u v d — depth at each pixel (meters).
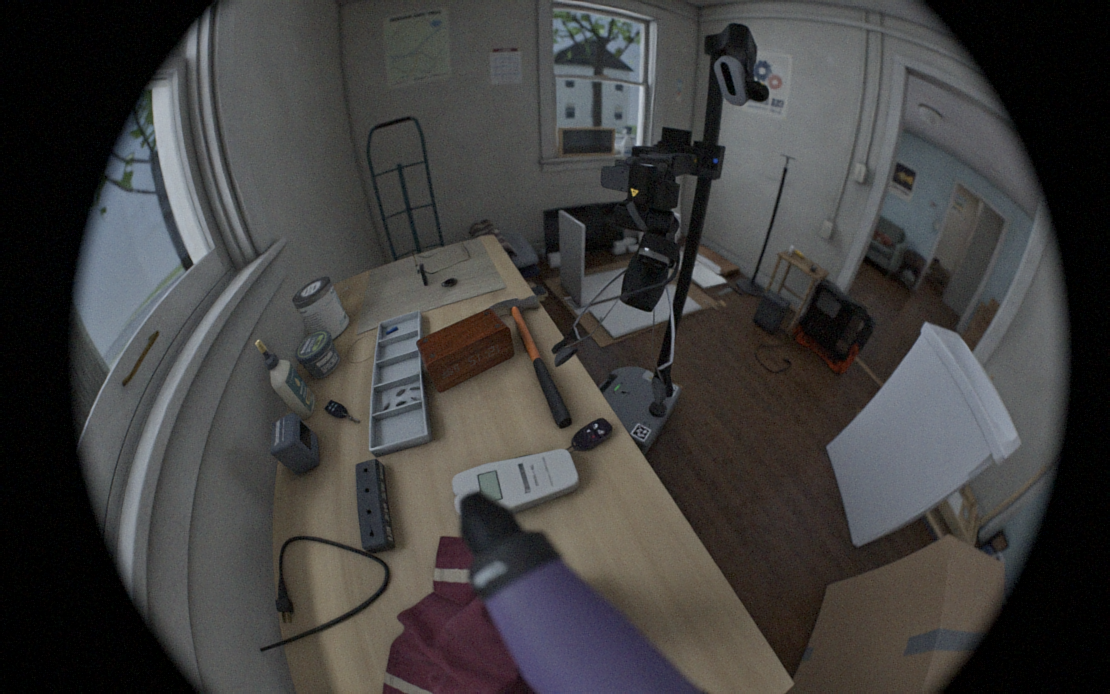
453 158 1.706
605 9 1.257
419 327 0.567
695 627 0.228
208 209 0.271
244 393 0.348
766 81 1.301
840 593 0.570
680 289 0.937
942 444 0.444
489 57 1.295
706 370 1.534
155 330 0.151
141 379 0.113
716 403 1.376
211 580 0.113
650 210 0.423
